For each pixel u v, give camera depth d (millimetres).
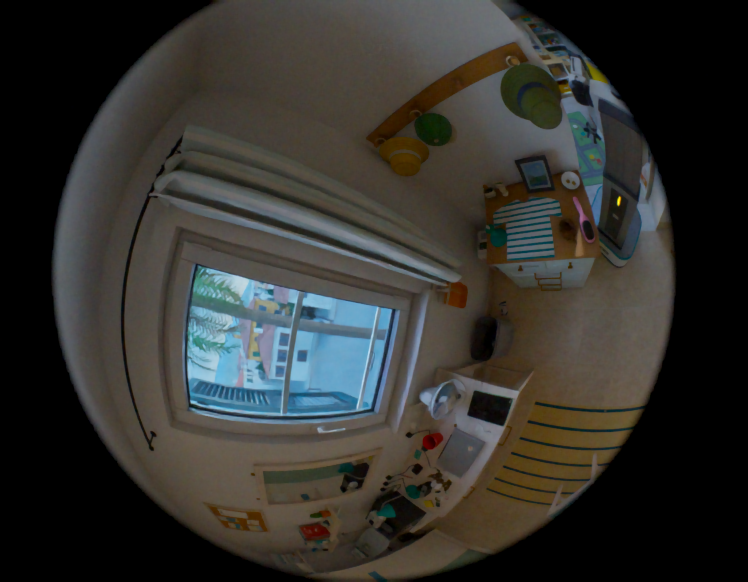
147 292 360
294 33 239
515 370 1069
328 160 742
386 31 245
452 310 1165
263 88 487
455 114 541
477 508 574
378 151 884
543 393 850
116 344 233
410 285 960
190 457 299
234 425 497
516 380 1103
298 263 725
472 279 1330
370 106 604
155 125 259
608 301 570
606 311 573
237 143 410
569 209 501
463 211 1257
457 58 288
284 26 195
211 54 199
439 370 1051
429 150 795
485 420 679
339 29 244
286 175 525
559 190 542
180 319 452
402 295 1002
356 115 663
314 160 708
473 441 657
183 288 467
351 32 258
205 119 432
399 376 959
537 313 1133
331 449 677
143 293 349
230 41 179
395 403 915
